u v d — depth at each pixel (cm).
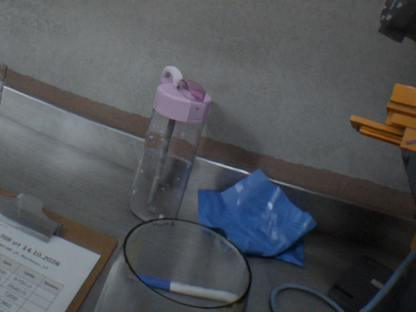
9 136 63.4
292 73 55.0
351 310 34.5
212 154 59.0
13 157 56.7
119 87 64.8
